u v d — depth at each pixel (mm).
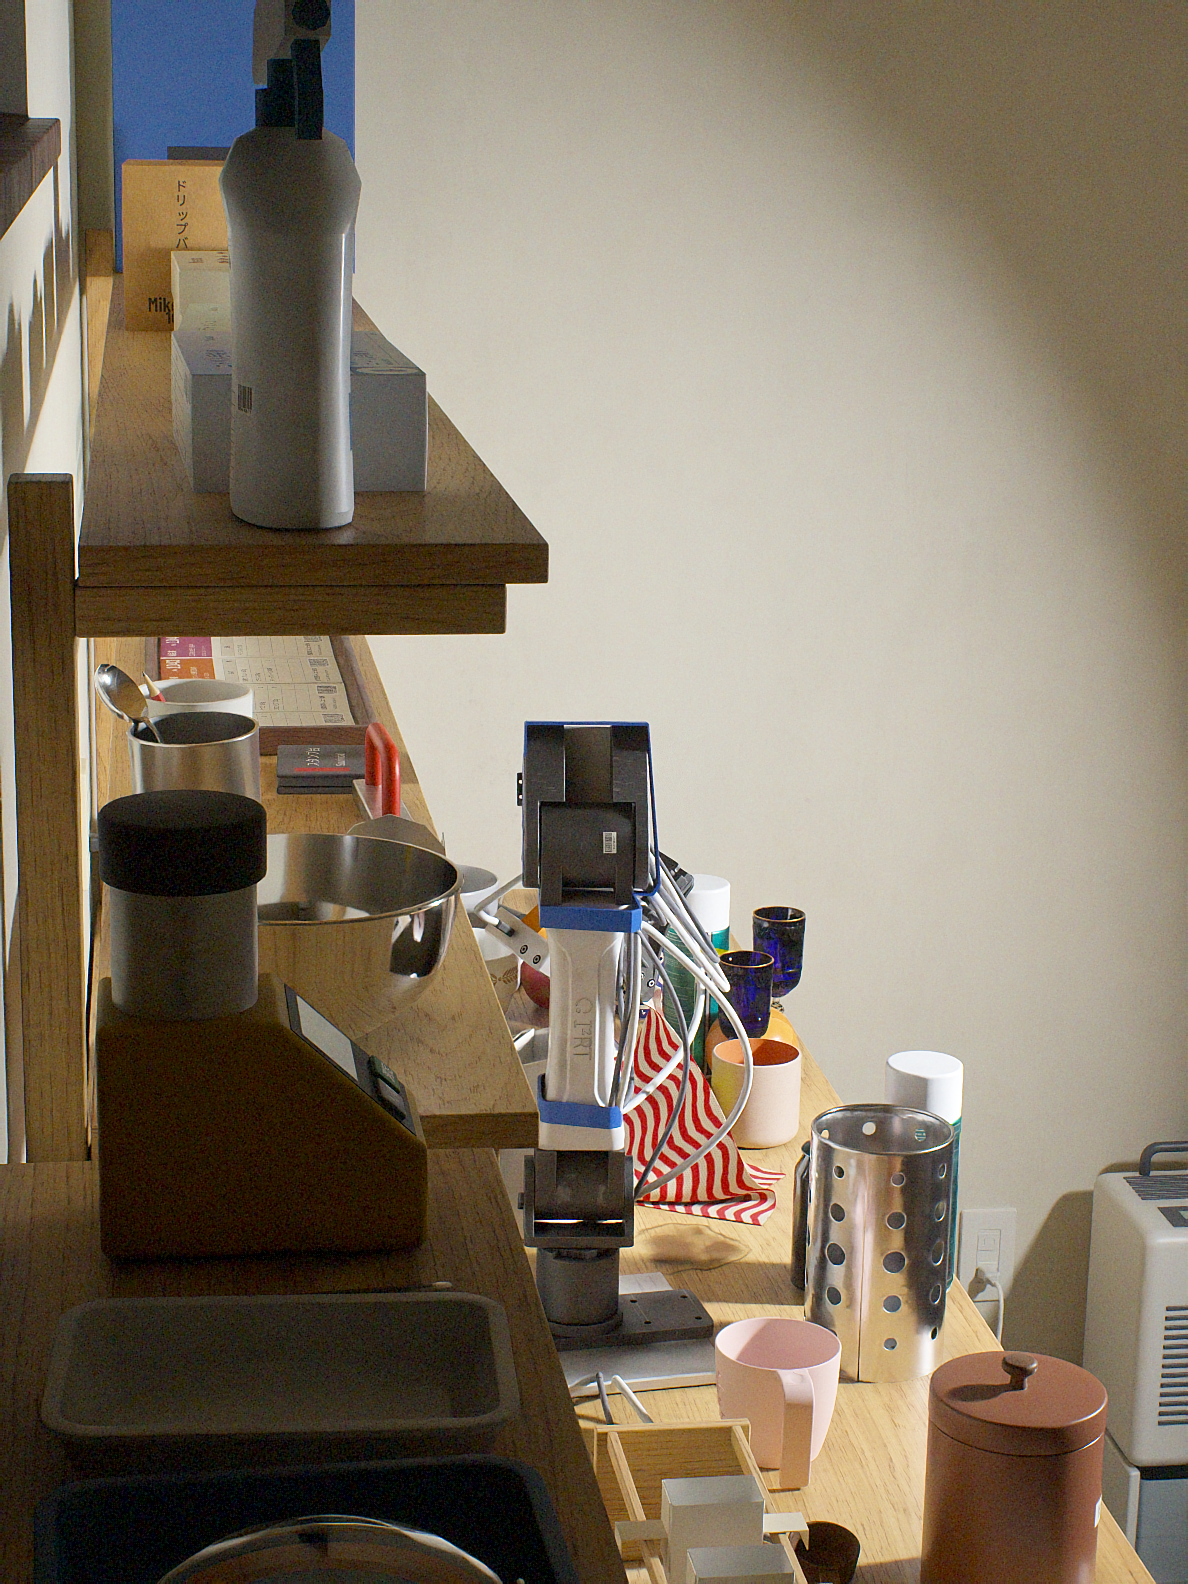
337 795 2130
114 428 1823
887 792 3530
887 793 3530
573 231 3317
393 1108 1193
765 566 3442
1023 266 3400
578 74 3277
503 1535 955
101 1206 1177
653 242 3333
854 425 3416
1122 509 3486
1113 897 3603
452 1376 1079
